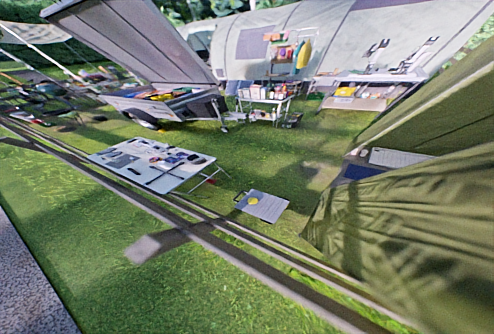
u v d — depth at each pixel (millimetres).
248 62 3653
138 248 375
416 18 2193
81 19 1471
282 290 368
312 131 2250
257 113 2278
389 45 2460
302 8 2791
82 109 4203
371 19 2387
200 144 2192
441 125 1252
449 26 2094
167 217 574
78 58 6974
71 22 1564
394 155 1666
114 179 1704
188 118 2072
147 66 2134
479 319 206
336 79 1975
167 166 855
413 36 2290
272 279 391
